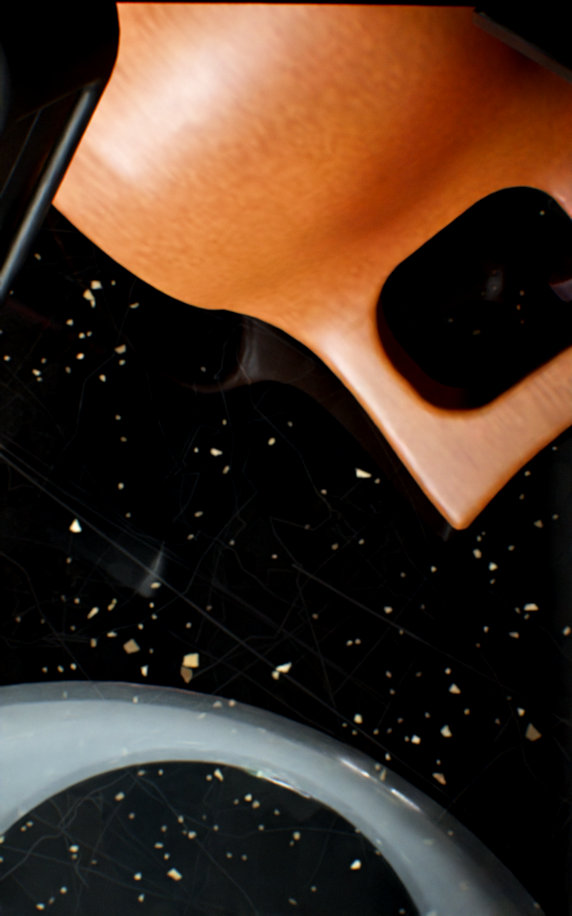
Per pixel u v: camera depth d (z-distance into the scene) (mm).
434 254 336
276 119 259
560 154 288
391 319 335
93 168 266
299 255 286
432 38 255
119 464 333
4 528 332
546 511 331
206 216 271
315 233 280
